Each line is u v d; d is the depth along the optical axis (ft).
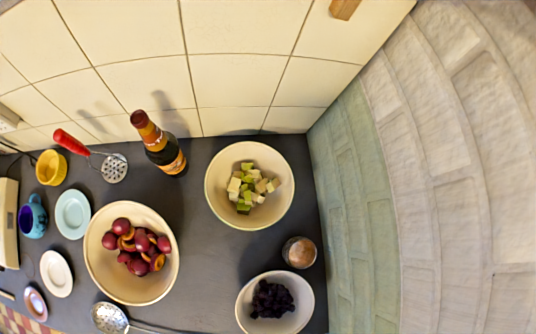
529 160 0.241
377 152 1.014
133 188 1.573
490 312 0.257
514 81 0.266
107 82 0.905
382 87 0.922
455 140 0.543
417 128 0.733
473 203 0.458
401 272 0.789
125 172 1.588
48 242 1.248
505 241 0.299
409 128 0.782
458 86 0.495
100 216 1.204
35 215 1.140
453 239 0.526
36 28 0.427
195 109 1.333
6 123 0.744
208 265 1.487
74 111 1.064
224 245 1.556
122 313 1.191
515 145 0.293
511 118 0.300
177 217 1.566
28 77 0.635
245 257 1.549
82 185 1.489
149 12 0.593
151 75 0.941
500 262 0.299
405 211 0.807
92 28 0.569
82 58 0.694
